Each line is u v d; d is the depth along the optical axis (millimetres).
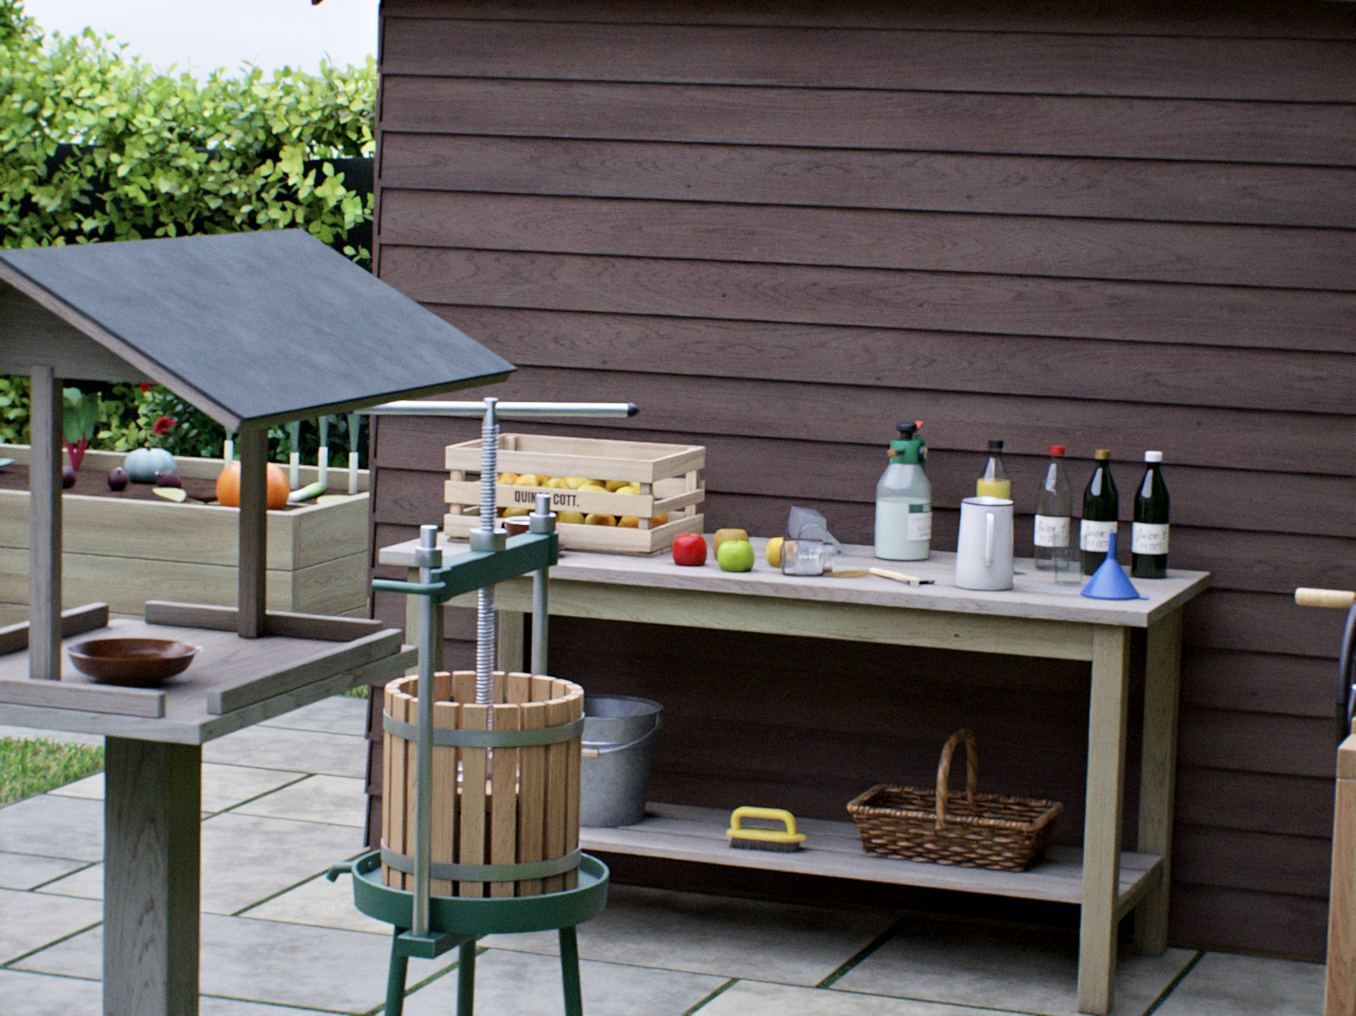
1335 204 6930
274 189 13362
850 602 6714
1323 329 6964
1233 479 7065
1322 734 7057
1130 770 7204
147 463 10958
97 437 13656
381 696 7785
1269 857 7120
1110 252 7099
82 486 10875
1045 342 7169
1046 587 6788
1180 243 7049
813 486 7373
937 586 6760
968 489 7257
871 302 7286
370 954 6962
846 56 7248
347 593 10274
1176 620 7026
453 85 7565
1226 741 7125
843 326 7317
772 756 7473
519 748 5062
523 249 7543
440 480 7678
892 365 7284
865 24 7222
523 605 6995
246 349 3028
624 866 7618
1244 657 7097
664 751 7557
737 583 6790
